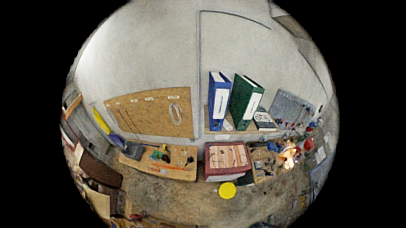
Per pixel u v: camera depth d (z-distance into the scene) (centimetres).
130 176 138.6
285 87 51.7
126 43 29.4
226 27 29.3
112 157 162.3
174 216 88.2
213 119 46.5
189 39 37.5
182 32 33.4
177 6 15.7
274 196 91.1
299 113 64.5
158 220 67.8
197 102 73.7
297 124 83.8
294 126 90.5
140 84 59.4
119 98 66.0
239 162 92.7
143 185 130.9
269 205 77.9
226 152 104.7
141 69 49.9
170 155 116.1
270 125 52.4
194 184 148.4
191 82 60.7
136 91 64.0
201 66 51.7
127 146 109.9
